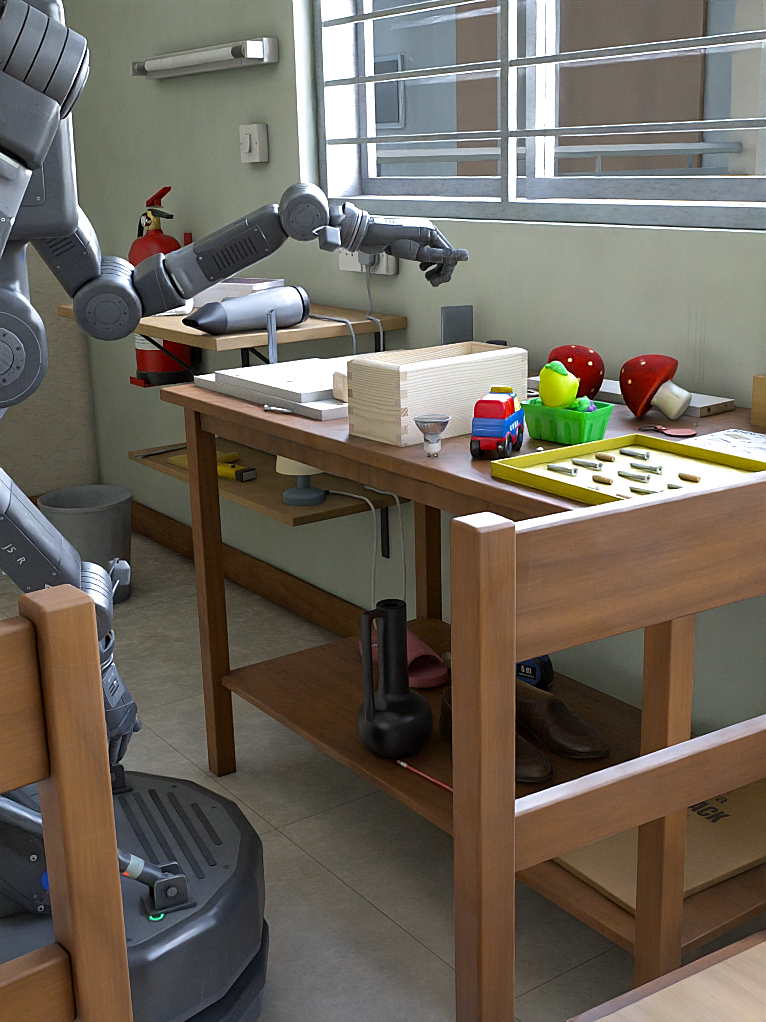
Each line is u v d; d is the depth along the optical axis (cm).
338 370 216.9
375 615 194.4
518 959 183.1
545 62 225.7
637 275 209.6
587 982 177.7
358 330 257.4
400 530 271.2
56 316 399.4
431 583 260.2
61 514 323.2
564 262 223.0
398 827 220.0
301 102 284.0
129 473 398.3
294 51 280.7
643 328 210.6
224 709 236.9
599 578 93.4
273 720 263.2
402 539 271.7
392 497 271.4
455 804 93.6
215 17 306.0
